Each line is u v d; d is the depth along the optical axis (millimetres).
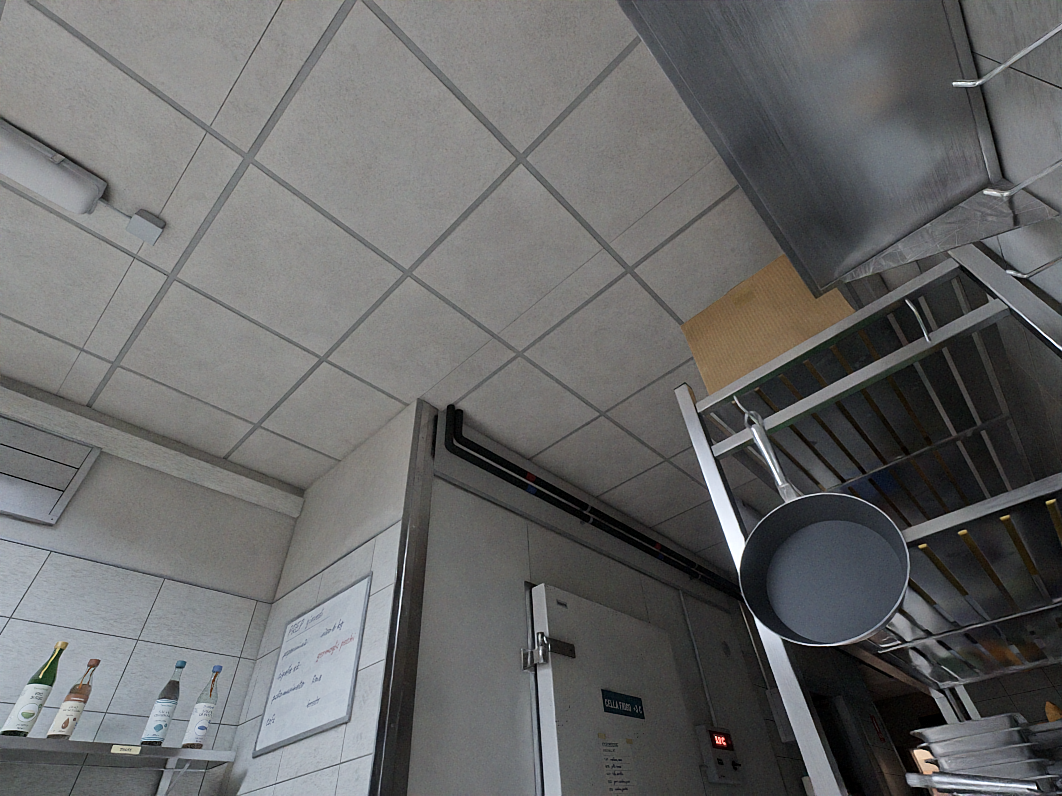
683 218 1846
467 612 1987
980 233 614
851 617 657
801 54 516
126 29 1341
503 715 1865
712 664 3199
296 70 1434
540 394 2467
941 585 862
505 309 2085
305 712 1798
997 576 883
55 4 1294
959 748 901
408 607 1790
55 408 2183
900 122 572
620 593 2847
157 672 2018
